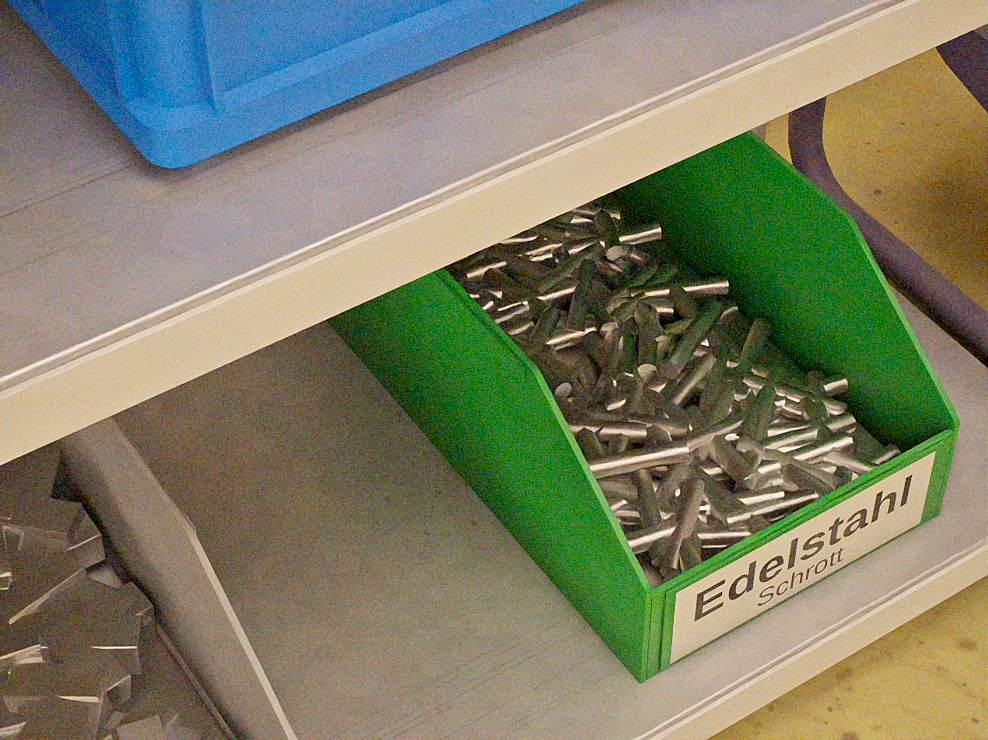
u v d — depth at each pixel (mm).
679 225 1244
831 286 1125
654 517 1079
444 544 1122
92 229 677
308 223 678
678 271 1220
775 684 1073
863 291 1099
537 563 1109
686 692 1050
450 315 1070
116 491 1033
